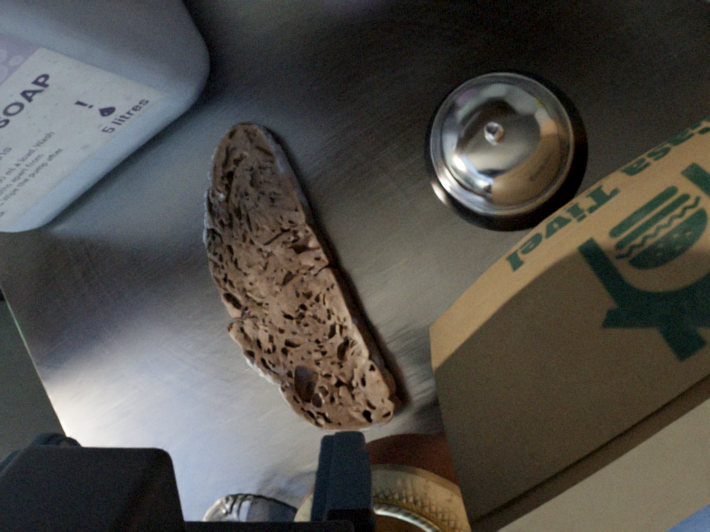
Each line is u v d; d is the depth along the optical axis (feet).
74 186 1.364
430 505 0.846
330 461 0.577
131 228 1.415
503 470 0.576
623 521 0.588
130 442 1.427
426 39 1.225
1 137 1.052
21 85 0.961
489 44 1.191
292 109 1.304
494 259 1.197
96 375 1.450
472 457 0.610
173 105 1.288
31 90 0.988
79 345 1.462
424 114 1.229
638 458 0.518
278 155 1.266
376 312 1.262
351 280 1.275
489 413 0.635
